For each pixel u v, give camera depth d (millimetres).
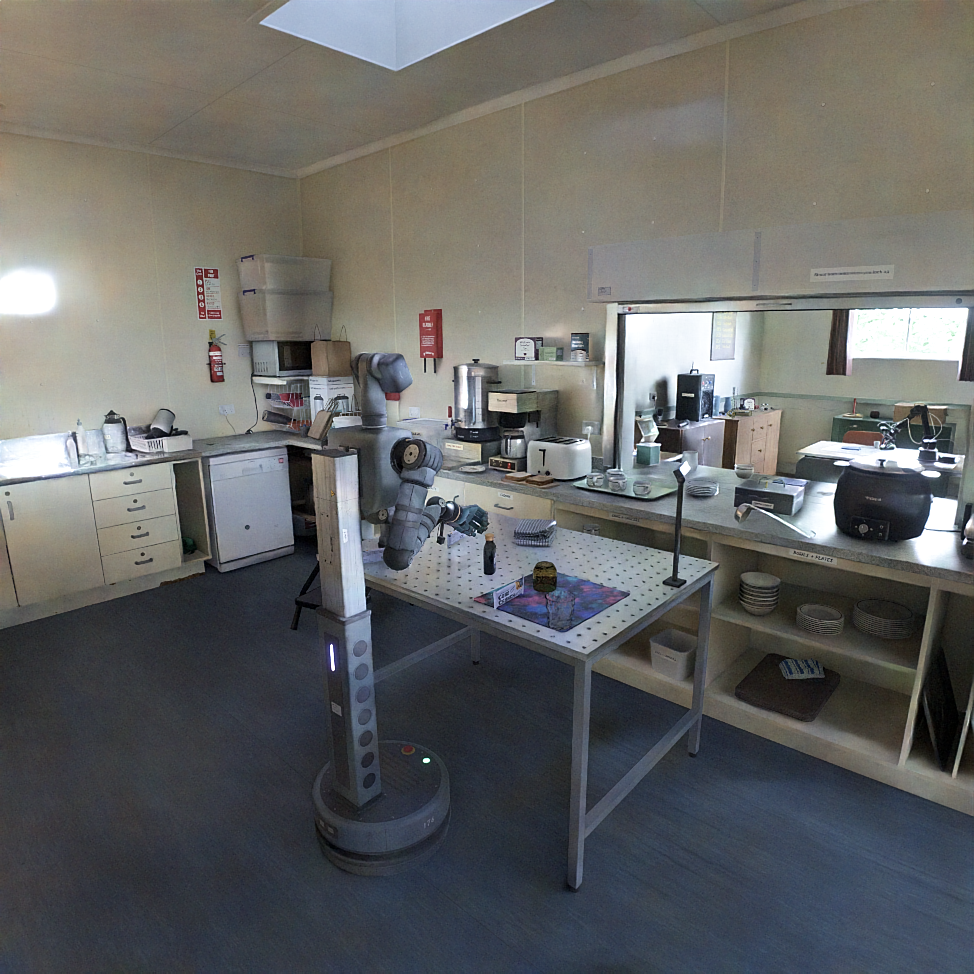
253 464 4540
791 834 2044
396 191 4320
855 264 2321
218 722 2710
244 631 3590
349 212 4710
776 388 7698
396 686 3014
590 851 2003
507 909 1789
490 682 3047
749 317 7323
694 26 2676
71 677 3056
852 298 2511
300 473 5530
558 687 2997
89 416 4233
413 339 4453
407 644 3439
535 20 2646
